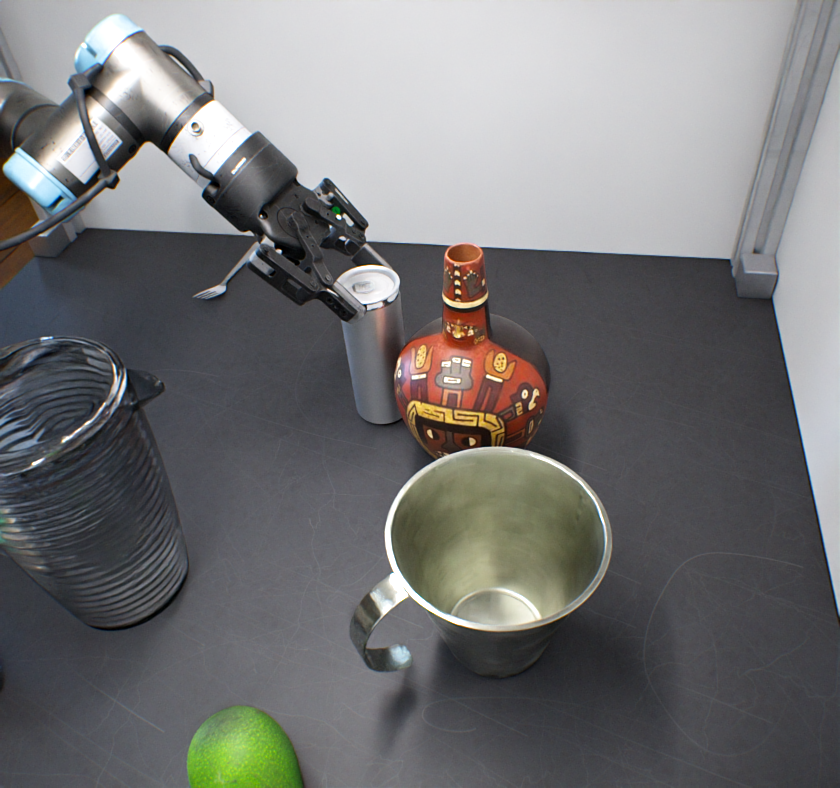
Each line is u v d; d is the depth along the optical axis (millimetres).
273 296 948
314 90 890
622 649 577
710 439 723
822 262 703
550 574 579
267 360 858
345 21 828
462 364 624
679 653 572
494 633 468
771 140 784
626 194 900
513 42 807
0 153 651
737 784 503
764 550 631
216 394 823
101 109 586
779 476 685
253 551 669
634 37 779
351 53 851
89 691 586
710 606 598
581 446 729
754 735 525
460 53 826
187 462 753
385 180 954
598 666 569
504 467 559
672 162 862
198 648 605
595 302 890
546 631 488
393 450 744
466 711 552
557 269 944
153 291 977
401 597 474
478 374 620
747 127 818
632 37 780
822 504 643
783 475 686
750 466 696
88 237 1089
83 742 557
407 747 537
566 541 552
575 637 587
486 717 548
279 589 639
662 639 581
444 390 623
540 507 563
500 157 901
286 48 862
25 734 565
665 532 651
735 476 689
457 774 521
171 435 783
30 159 576
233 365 857
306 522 688
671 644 577
